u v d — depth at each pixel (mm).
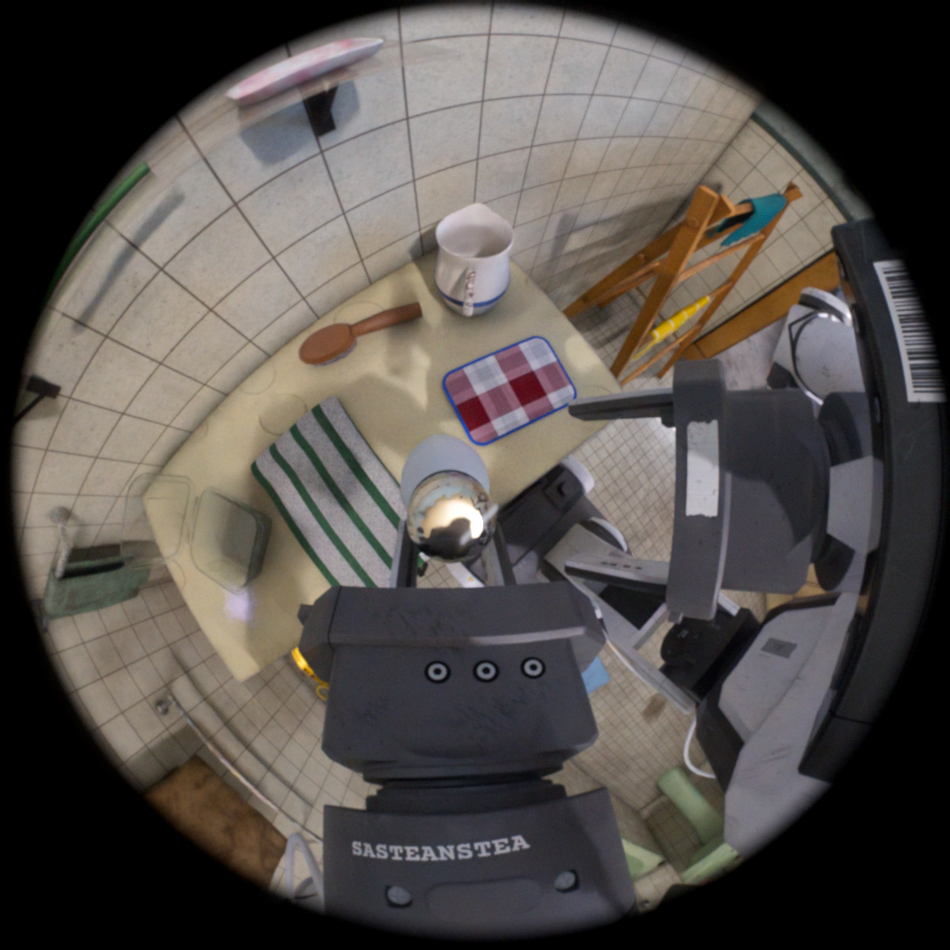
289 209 250
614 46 137
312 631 97
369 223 354
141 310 196
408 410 470
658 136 377
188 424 419
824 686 100
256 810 390
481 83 192
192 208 155
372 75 134
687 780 1077
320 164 217
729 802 94
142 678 440
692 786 1014
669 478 1329
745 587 97
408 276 486
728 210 245
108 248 104
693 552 112
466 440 472
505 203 466
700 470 111
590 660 116
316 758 833
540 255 731
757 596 1330
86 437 220
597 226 714
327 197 269
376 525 435
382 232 387
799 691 119
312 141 182
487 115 251
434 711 76
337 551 427
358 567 428
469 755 61
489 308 469
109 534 380
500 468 473
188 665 649
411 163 287
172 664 587
